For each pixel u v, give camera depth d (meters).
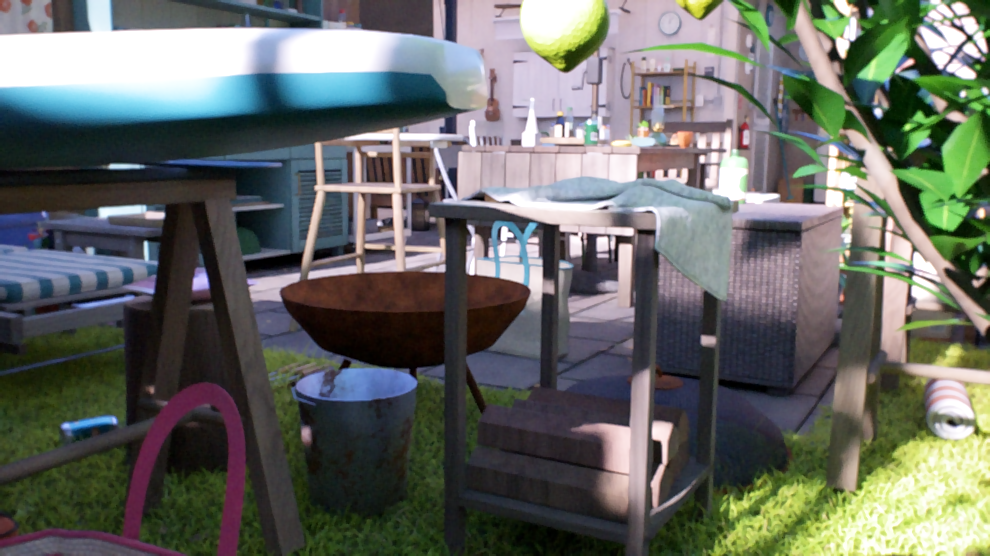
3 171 1.294
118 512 1.790
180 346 1.736
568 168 4.172
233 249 1.627
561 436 1.607
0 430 2.314
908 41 0.536
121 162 1.255
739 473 1.988
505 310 2.242
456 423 1.608
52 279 2.518
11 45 0.869
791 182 11.058
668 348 2.884
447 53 0.862
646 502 1.459
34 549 1.038
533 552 1.678
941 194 0.466
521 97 10.204
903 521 1.796
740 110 9.541
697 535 1.718
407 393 1.829
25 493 1.927
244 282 1.637
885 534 1.773
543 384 1.957
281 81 0.835
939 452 2.253
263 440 1.612
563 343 3.183
